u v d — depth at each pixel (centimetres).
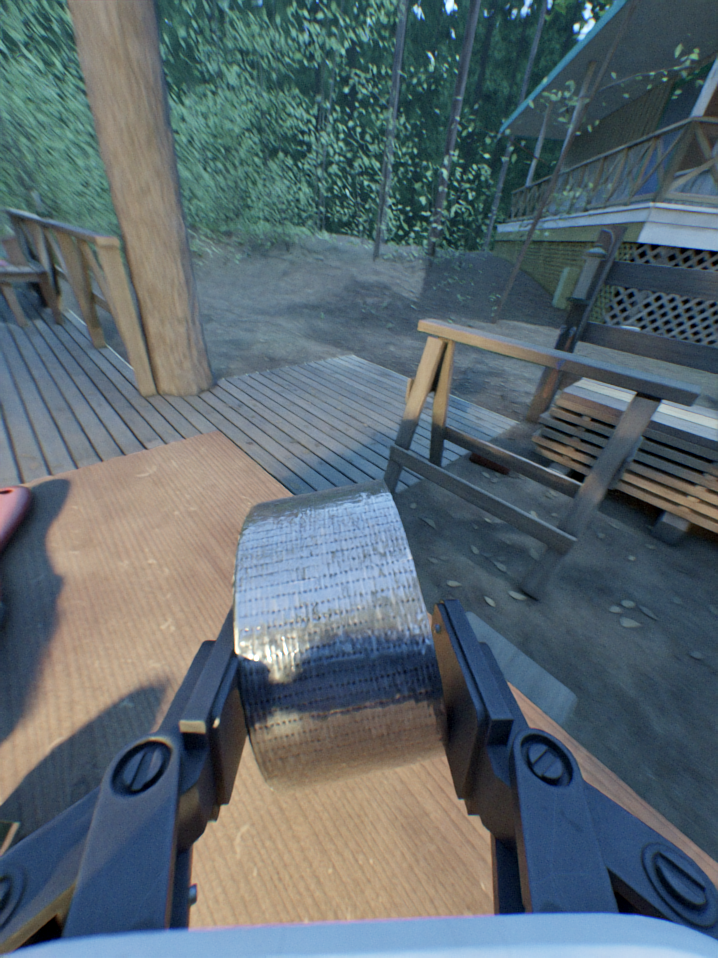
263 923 12.6
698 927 5.1
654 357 193.0
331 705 8.3
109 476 32.7
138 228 175.3
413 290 583.5
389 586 8.9
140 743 6.6
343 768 8.9
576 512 106.2
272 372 278.5
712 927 5.1
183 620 21.7
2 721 16.7
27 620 20.9
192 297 205.1
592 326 208.5
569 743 18.2
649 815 16.1
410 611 8.6
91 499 29.9
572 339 209.7
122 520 28.2
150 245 179.3
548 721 18.9
